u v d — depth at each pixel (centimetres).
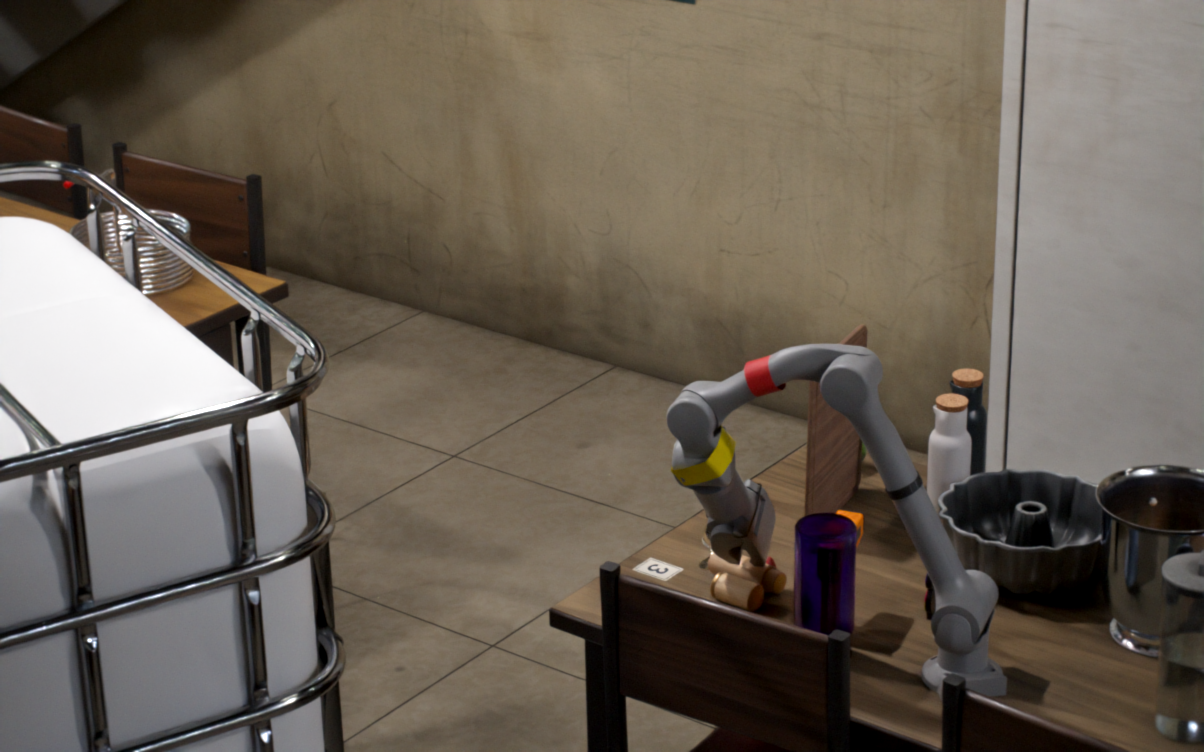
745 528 360.5
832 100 561.1
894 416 580.1
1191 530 362.6
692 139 587.9
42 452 311.7
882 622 365.2
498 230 633.6
